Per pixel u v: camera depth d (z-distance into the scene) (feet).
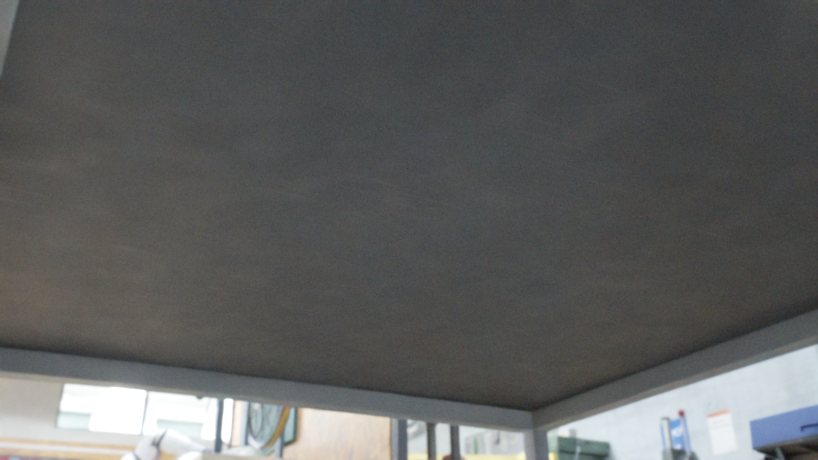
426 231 3.600
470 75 2.623
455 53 2.524
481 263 3.915
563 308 4.462
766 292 4.308
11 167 3.062
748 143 3.026
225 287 4.101
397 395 5.888
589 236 3.680
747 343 4.858
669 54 2.559
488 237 3.666
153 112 2.769
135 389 5.129
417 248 3.752
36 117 2.786
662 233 3.669
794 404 14.063
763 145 3.041
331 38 2.451
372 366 5.306
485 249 3.777
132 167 3.076
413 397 5.946
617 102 2.775
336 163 3.078
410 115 2.811
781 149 3.069
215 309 4.359
